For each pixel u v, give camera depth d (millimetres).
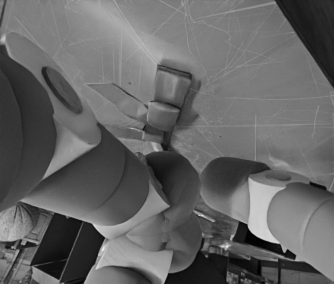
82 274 415
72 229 623
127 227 56
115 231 55
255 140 221
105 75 196
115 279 53
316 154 216
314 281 3799
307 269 3914
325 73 147
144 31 152
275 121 193
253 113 191
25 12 162
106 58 179
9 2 158
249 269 3250
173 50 159
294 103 172
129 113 226
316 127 187
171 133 240
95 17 152
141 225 57
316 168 235
